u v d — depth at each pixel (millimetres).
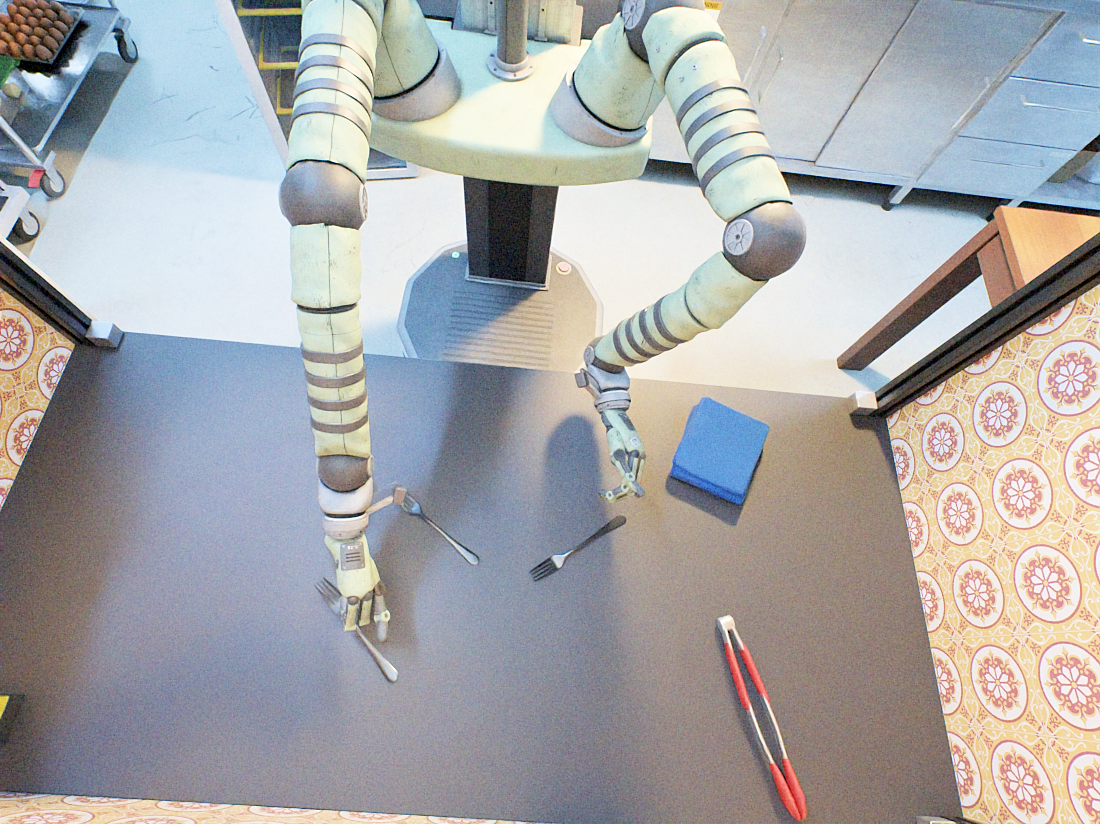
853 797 925
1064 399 819
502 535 1050
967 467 981
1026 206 2516
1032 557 846
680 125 826
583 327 1792
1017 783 838
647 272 2220
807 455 1159
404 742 909
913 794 933
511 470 1100
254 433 1091
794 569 1065
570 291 1842
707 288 808
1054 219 1425
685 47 808
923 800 930
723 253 804
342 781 882
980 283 2322
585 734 932
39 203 2138
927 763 952
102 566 979
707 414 1137
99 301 1995
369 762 895
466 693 943
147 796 857
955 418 1018
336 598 982
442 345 1729
